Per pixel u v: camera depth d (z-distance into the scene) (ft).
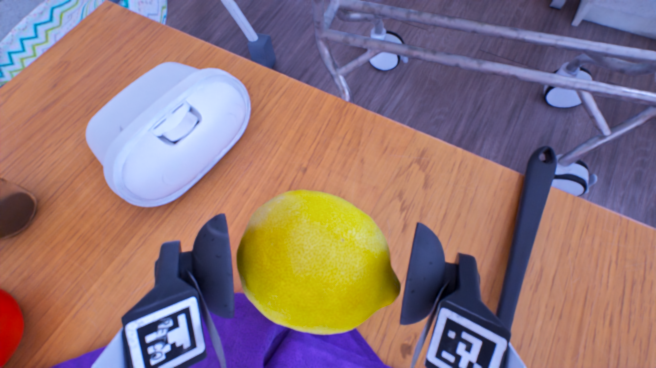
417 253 0.382
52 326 0.679
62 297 0.702
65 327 0.677
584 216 0.715
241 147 0.834
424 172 0.778
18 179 0.829
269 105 0.884
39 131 0.888
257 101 0.892
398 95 3.391
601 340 0.618
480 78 3.425
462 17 3.800
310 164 0.803
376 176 0.780
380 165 0.792
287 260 0.398
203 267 0.374
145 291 0.698
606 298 0.646
